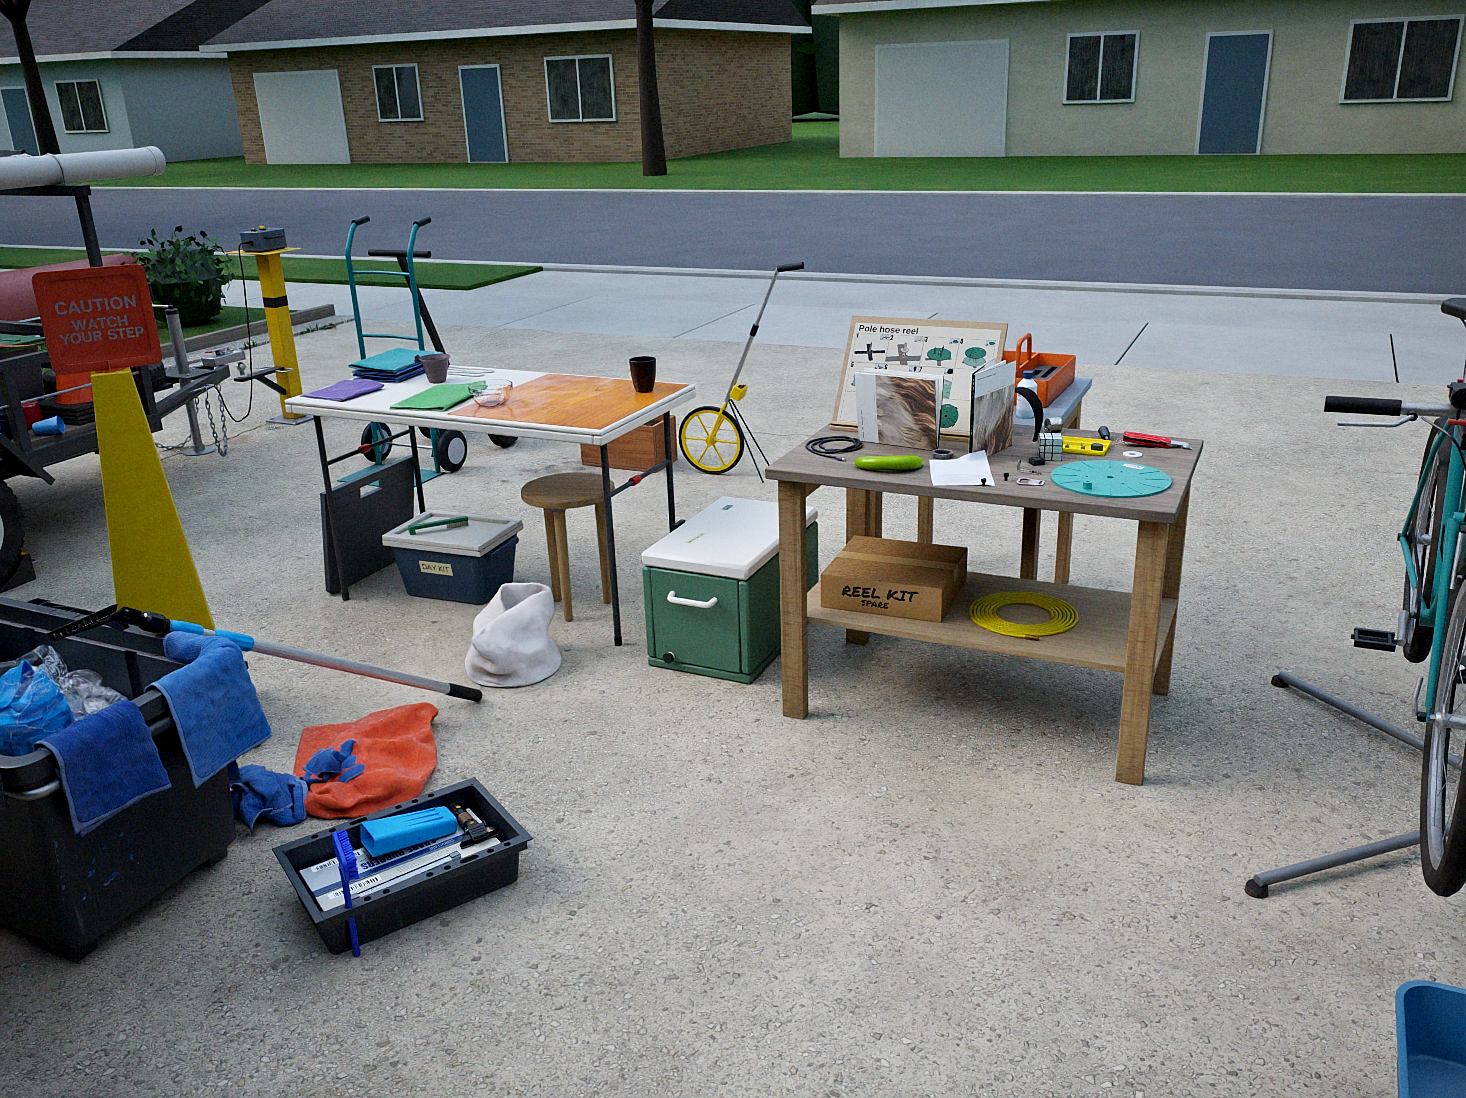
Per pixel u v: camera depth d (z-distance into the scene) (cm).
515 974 246.9
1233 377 691.3
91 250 480.9
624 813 299.9
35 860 242.4
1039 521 360.7
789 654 334.9
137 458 313.3
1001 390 314.2
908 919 258.7
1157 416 620.4
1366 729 325.2
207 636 276.3
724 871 276.6
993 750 321.7
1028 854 278.7
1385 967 240.2
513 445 611.0
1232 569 430.6
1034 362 396.3
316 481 565.6
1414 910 255.9
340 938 252.8
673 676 368.0
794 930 256.7
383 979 246.8
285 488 557.2
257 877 280.5
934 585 324.7
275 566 465.3
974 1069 219.3
